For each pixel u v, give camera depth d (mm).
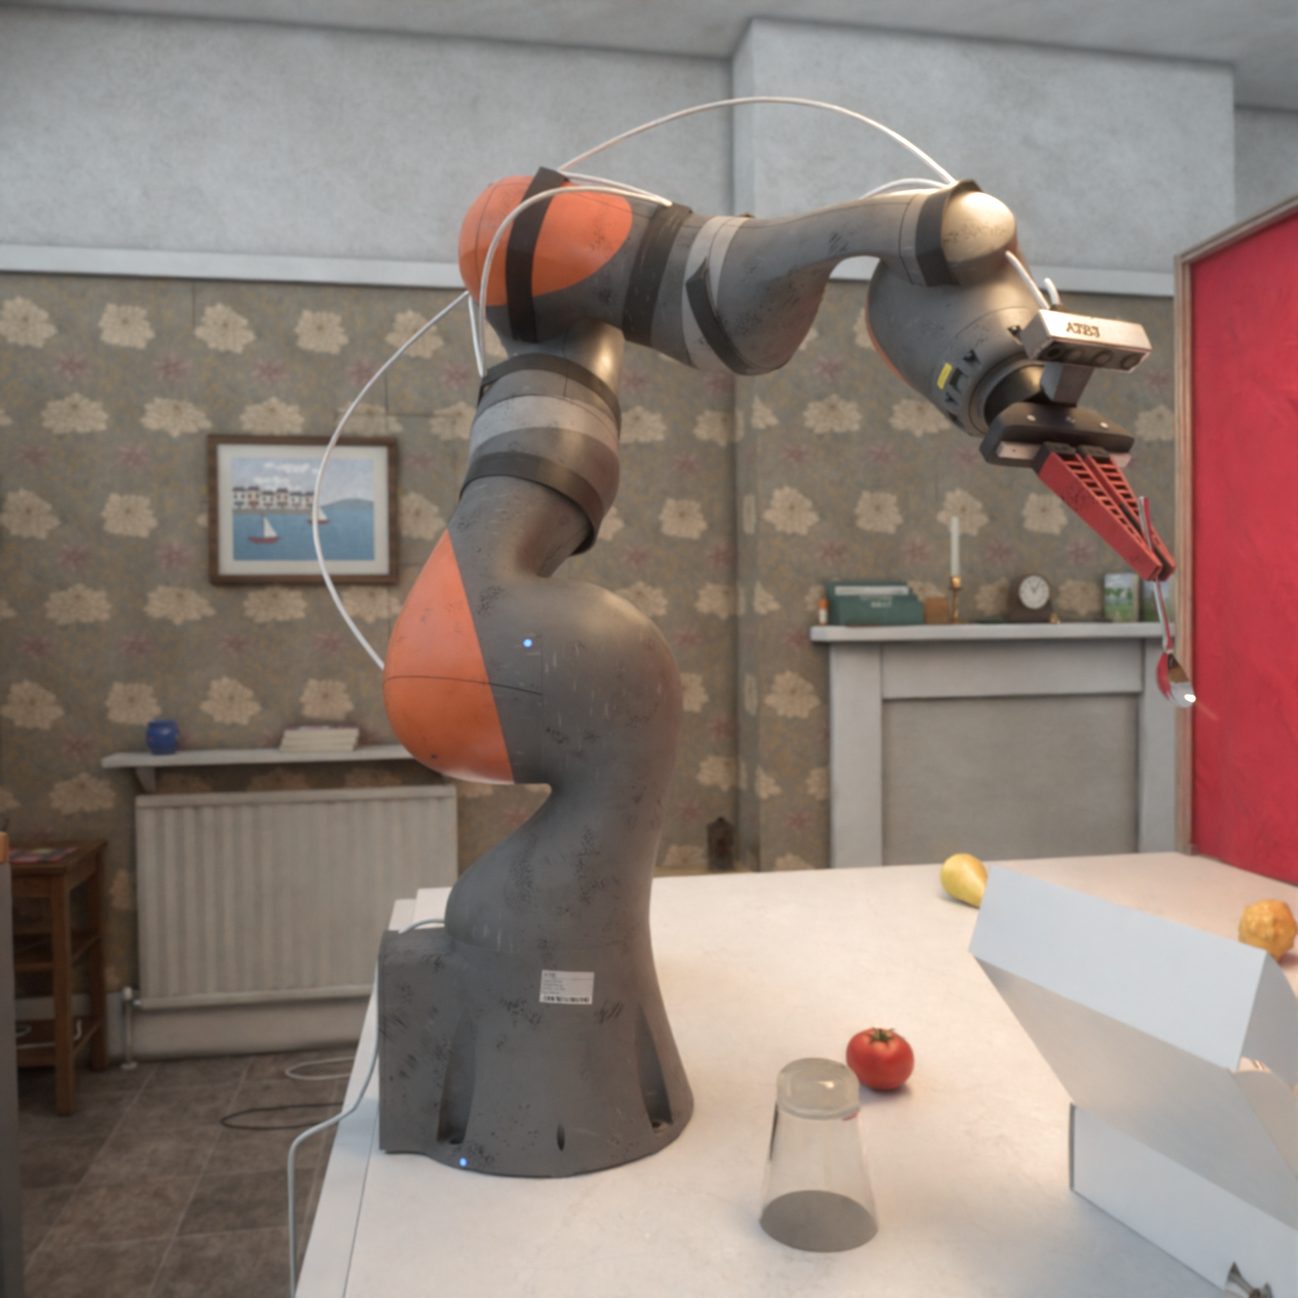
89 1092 2900
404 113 3209
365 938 3174
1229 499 1802
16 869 2714
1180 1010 585
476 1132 825
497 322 1059
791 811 3201
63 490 3062
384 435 3216
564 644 845
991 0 3055
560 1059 832
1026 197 3297
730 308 934
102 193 3065
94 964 3026
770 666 3181
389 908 3183
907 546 3249
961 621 3176
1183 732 1882
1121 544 720
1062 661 3304
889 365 928
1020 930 710
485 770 871
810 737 3207
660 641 892
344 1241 734
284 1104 2825
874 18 3146
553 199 972
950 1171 814
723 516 3404
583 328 1059
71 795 3081
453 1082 856
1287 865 1684
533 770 871
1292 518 1661
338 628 3204
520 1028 836
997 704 3299
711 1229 740
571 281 975
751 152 3180
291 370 3165
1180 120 3385
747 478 3269
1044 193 3308
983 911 747
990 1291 667
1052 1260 698
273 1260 2126
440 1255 712
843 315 3200
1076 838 3355
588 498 947
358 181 3189
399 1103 854
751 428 3219
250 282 3140
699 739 3404
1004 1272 686
